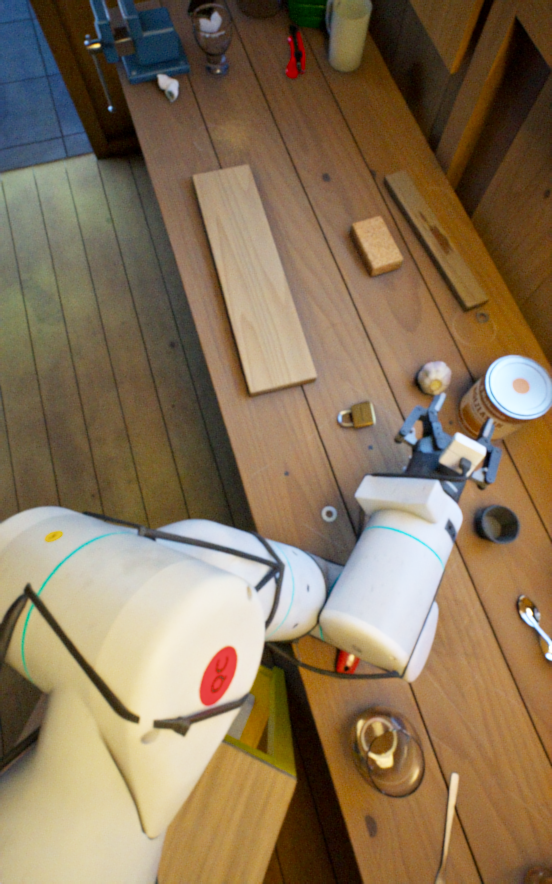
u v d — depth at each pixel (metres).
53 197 2.014
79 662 0.206
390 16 1.031
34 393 1.732
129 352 1.786
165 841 0.600
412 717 0.635
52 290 1.870
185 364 1.772
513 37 0.711
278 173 0.928
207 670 0.216
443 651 0.661
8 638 0.229
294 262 0.862
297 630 0.465
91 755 0.203
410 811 0.603
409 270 0.859
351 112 0.980
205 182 0.892
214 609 0.214
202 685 0.214
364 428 0.763
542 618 0.675
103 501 1.610
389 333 0.818
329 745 0.625
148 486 1.626
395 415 0.771
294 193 0.913
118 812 0.205
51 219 1.978
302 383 0.778
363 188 0.918
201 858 0.595
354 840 0.593
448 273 0.836
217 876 0.590
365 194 0.913
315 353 0.805
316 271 0.857
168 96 0.978
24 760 0.232
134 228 1.966
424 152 0.947
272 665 1.455
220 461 1.656
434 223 0.870
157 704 0.191
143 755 0.194
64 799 0.203
